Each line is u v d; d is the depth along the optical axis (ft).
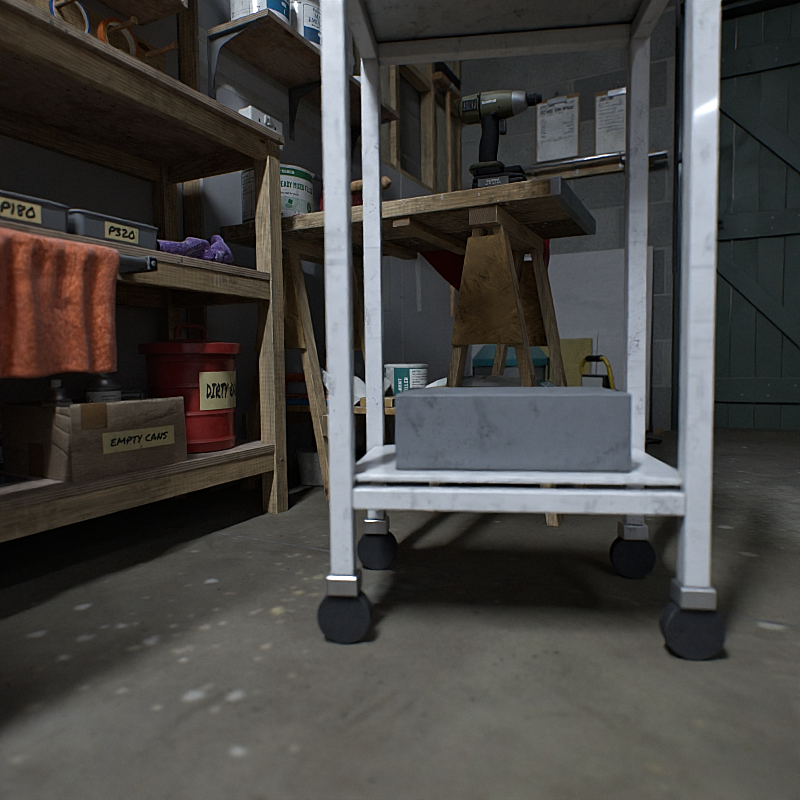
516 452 2.531
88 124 4.202
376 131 3.247
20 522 2.927
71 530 4.301
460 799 1.624
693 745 1.837
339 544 2.487
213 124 4.032
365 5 2.891
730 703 2.057
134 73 3.472
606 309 9.731
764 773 1.710
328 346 2.442
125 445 3.497
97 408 3.344
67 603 2.988
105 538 4.094
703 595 2.307
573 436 2.498
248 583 3.228
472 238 4.367
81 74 3.177
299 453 5.759
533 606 2.883
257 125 4.350
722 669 2.281
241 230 5.222
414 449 2.585
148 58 4.973
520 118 10.482
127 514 4.738
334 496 2.477
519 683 2.201
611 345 9.633
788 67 9.143
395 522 4.408
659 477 2.378
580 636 2.566
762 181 9.381
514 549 3.749
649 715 1.994
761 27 9.271
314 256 5.515
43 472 3.366
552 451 2.513
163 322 5.132
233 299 4.812
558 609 2.845
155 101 3.605
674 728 1.923
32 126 4.106
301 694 2.145
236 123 4.216
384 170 8.271
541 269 5.240
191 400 4.167
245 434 5.829
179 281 3.792
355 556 2.542
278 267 4.653
